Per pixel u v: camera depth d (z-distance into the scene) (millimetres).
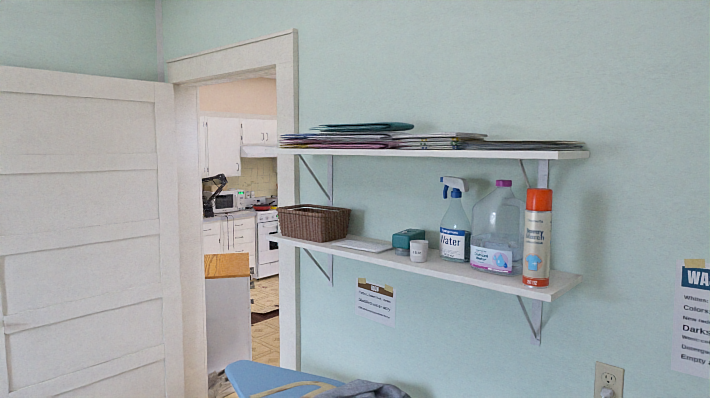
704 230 1103
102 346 2545
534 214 1153
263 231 6123
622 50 1189
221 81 2645
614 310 1246
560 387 1357
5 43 2226
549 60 1310
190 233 2917
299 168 2050
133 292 2638
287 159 2069
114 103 2500
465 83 1488
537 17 1323
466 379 1565
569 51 1273
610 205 1234
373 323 1826
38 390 2324
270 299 5438
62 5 2388
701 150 1096
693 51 1092
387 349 1788
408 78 1631
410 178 1657
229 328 3633
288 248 2110
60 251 2361
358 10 1760
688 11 1093
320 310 2027
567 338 1334
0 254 2170
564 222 1316
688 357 1142
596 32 1226
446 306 1597
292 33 1971
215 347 3623
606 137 1228
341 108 1855
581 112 1265
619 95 1201
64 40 2405
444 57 1531
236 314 3634
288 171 2070
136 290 2650
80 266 2435
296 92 2008
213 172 5909
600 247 1258
